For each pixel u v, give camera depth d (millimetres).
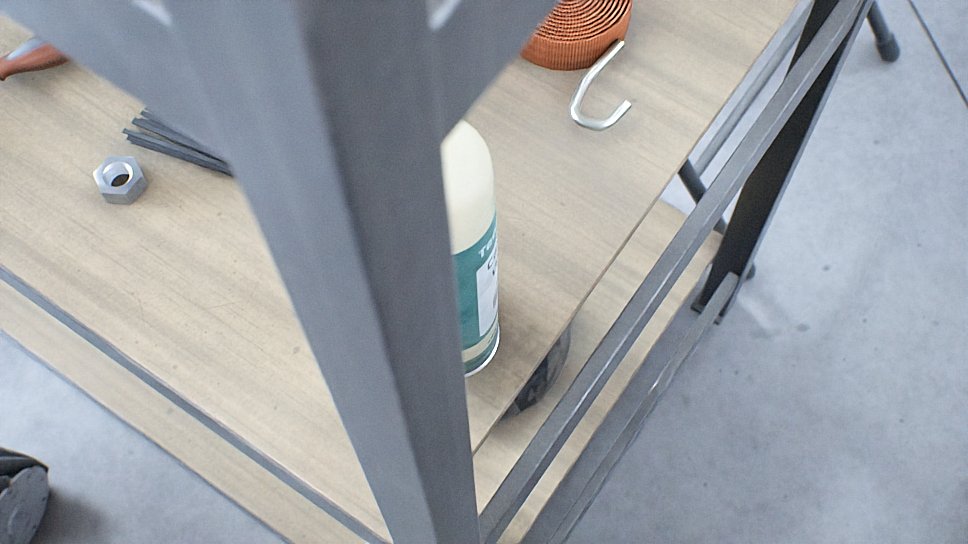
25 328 1390
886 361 1520
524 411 1300
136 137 841
